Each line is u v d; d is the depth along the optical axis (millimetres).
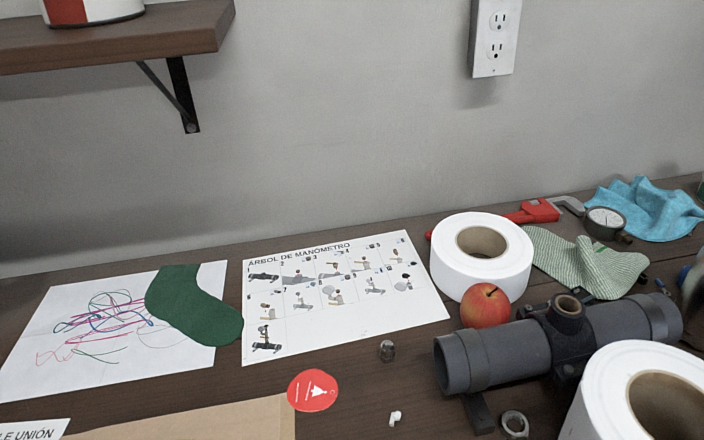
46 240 706
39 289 675
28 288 678
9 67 377
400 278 658
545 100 746
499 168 802
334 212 784
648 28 712
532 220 751
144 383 525
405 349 550
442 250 623
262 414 484
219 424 473
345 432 463
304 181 740
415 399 491
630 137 822
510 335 464
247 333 583
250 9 588
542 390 492
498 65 646
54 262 729
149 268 706
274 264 699
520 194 843
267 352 555
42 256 719
